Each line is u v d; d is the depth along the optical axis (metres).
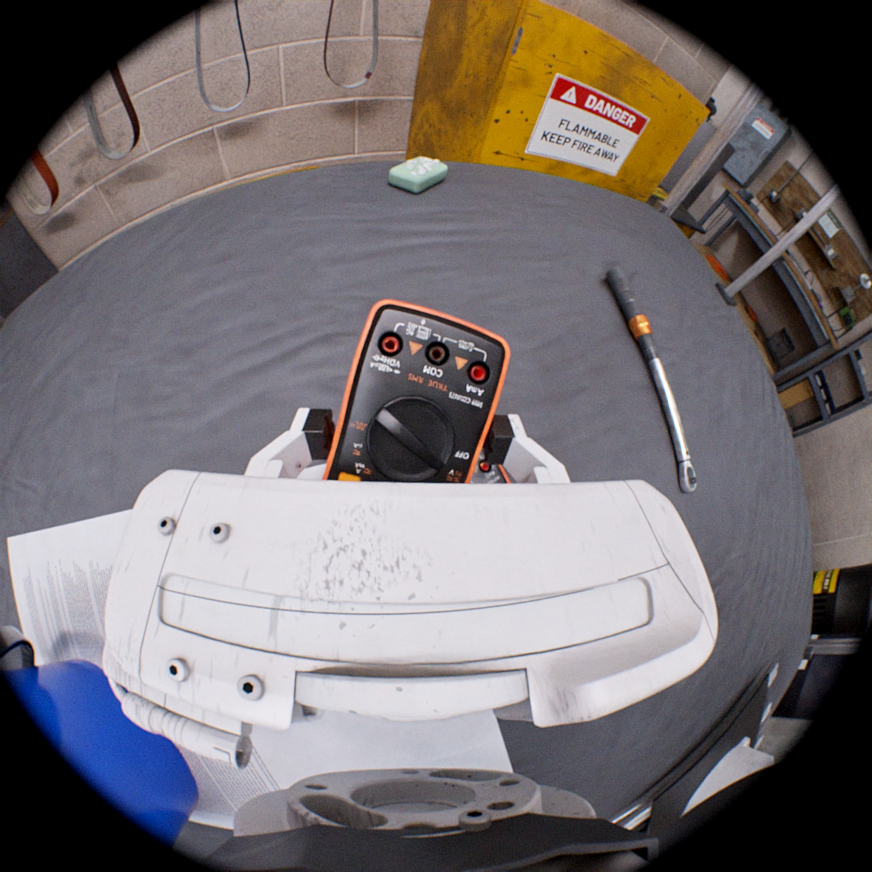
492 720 0.186
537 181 0.432
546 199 0.410
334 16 0.231
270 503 0.084
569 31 0.158
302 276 0.286
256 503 0.084
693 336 0.368
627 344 0.325
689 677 0.208
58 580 0.148
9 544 0.129
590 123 0.363
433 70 0.401
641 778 0.158
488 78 0.300
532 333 0.303
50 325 0.221
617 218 0.444
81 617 0.145
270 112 0.461
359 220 0.324
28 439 0.176
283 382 0.249
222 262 0.282
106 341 0.232
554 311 0.319
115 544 0.180
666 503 0.091
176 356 0.241
